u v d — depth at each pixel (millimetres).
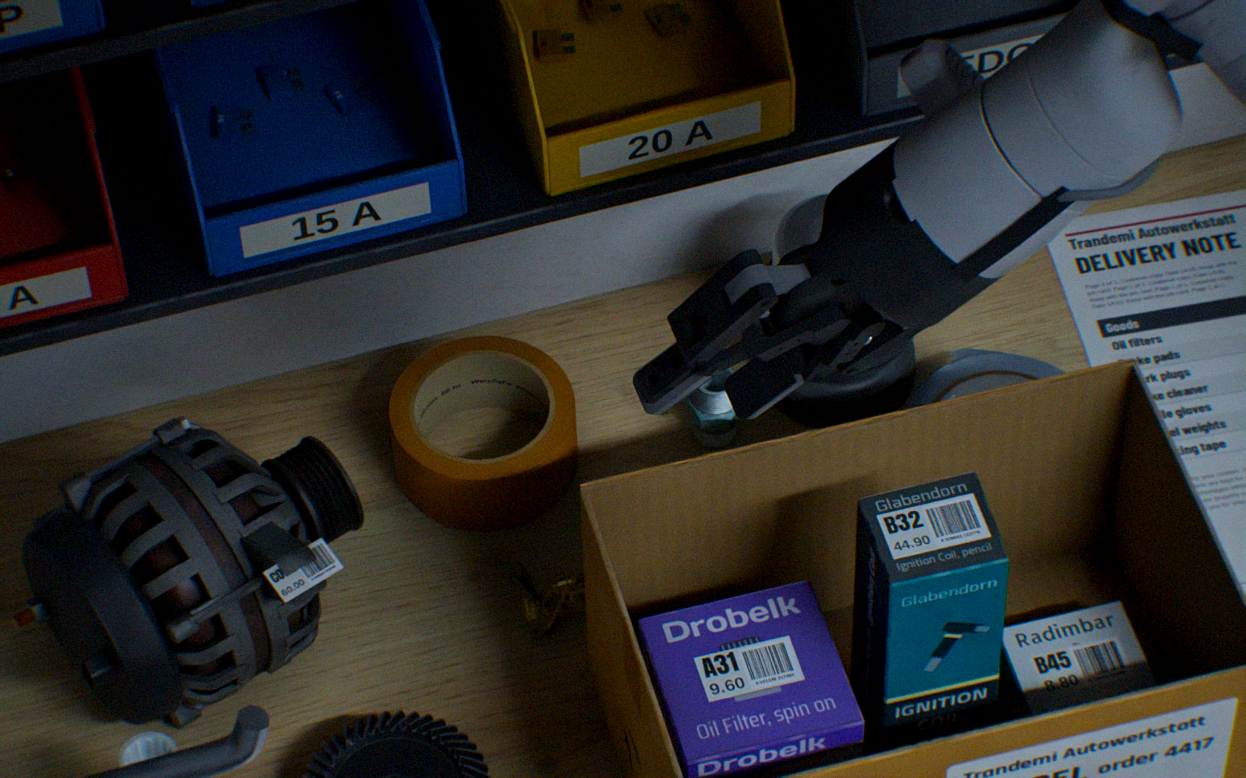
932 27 1891
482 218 1823
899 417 1917
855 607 1905
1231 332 2153
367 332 2153
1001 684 1976
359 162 1843
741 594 2000
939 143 1572
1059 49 1536
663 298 2182
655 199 2139
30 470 2115
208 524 1923
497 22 1832
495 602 2048
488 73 1885
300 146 1851
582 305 2181
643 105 1862
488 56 1882
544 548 2070
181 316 2095
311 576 1889
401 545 2074
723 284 1606
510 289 2162
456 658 2025
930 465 1955
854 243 1597
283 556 1892
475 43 1898
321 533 1987
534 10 1906
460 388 2116
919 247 1582
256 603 1932
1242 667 1813
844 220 1602
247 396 2144
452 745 1948
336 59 1888
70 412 2129
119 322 1796
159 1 1669
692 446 2113
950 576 1813
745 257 1597
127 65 1895
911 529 1826
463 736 1955
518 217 1825
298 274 1808
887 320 1697
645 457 2108
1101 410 1958
